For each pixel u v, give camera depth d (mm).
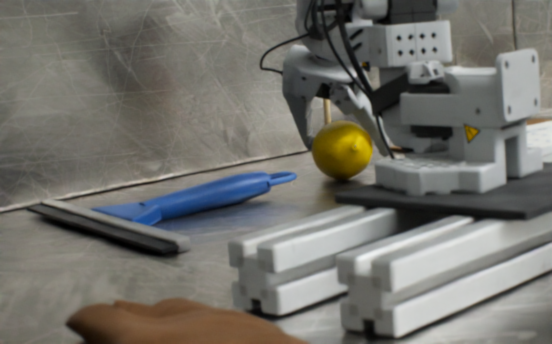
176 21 1176
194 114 1197
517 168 772
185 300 644
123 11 1137
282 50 1261
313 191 1056
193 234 917
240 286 689
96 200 1100
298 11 1016
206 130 1208
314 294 690
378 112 833
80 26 1109
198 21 1192
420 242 660
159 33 1164
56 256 877
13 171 1077
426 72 787
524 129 773
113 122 1140
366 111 1060
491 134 743
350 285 628
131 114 1152
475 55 1446
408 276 616
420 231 672
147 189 1138
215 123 1214
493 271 671
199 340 571
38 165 1093
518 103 746
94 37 1120
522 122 770
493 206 693
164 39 1169
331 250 698
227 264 811
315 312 679
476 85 744
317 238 689
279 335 594
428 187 743
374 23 1061
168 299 640
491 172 739
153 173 1172
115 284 780
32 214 1055
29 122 1084
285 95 1072
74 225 970
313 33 1010
